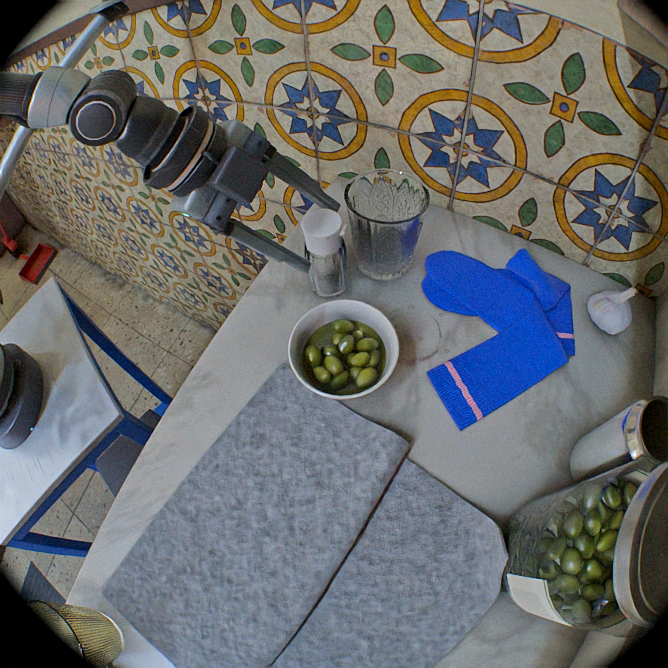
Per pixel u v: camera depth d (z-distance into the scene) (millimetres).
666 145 263
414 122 417
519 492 317
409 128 428
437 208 504
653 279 399
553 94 302
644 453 215
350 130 469
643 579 107
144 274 1370
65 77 159
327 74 407
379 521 309
